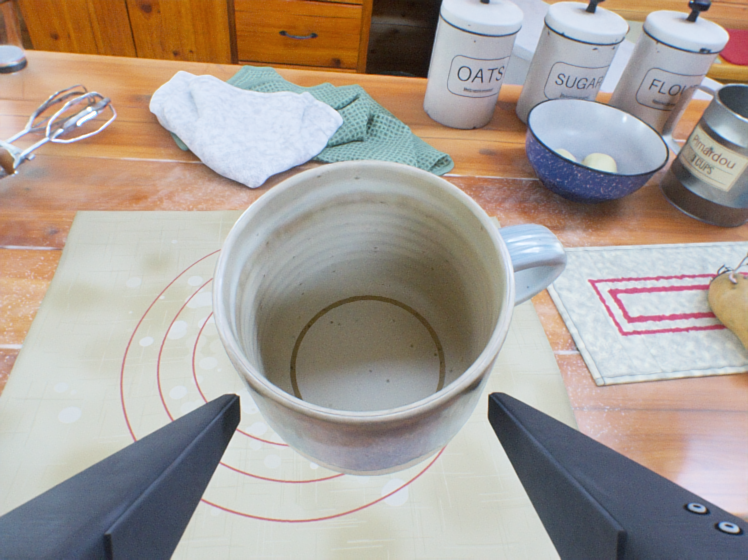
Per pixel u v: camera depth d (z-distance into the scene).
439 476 0.432
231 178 0.661
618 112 0.743
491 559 0.393
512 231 0.183
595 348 0.538
